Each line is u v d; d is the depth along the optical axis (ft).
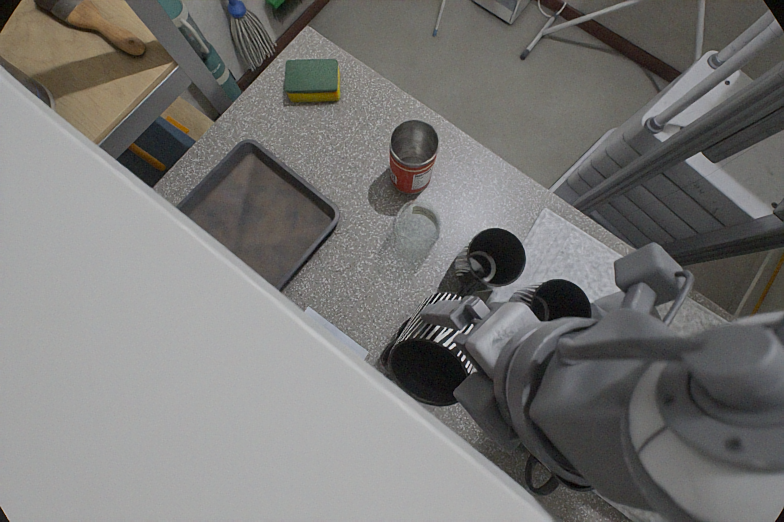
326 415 0.304
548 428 0.395
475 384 0.612
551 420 0.383
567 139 5.129
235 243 1.773
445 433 0.314
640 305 0.514
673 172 3.029
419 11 5.544
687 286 0.476
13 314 0.319
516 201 1.829
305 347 0.315
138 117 1.630
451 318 0.679
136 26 1.641
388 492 0.292
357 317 1.712
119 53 1.613
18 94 0.363
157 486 0.293
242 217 1.800
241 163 1.853
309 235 1.783
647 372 0.299
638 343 0.259
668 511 0.220
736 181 2.837
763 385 0.193
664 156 2.619
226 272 0.327
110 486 0.293
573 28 5.495
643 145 3.062
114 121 1.555
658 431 0.244
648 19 4.849
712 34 4.518
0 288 0.324
